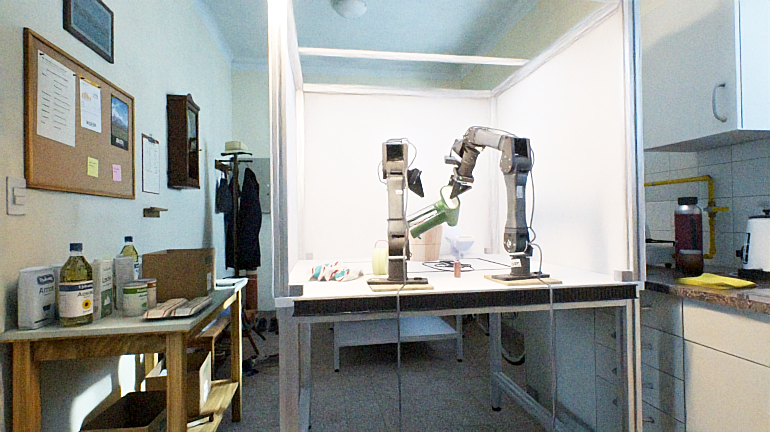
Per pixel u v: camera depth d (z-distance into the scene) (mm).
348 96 2191
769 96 1378
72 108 1547
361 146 2199
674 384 1307
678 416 1294
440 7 3419
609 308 1598
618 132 1355
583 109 1534
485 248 2282
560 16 2834
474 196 2300
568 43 1597
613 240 1385
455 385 2604
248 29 3759
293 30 1448
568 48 1622
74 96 1561
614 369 1544
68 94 1523
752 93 1366
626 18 1261
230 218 3997
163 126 2475
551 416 1737
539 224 1856
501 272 1506
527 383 2248
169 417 1273
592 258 1494
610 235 1399
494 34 3881
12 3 1266
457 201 1585
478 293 1133
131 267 1509
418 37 3977
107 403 1791
